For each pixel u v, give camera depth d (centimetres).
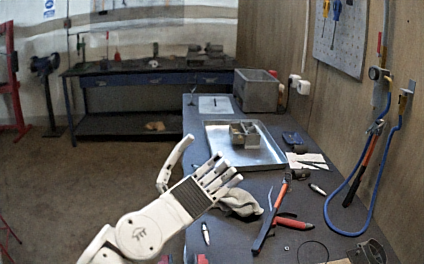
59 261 141.9
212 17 294.8
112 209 199.5
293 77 138.2
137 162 264.5
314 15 113.7
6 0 234.0
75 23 277.2
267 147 116.8
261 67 213.6
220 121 134.4
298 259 61.4
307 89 128.3
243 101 149.7
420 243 45.9
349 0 73.9
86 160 261.6
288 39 151.7
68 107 262.2
